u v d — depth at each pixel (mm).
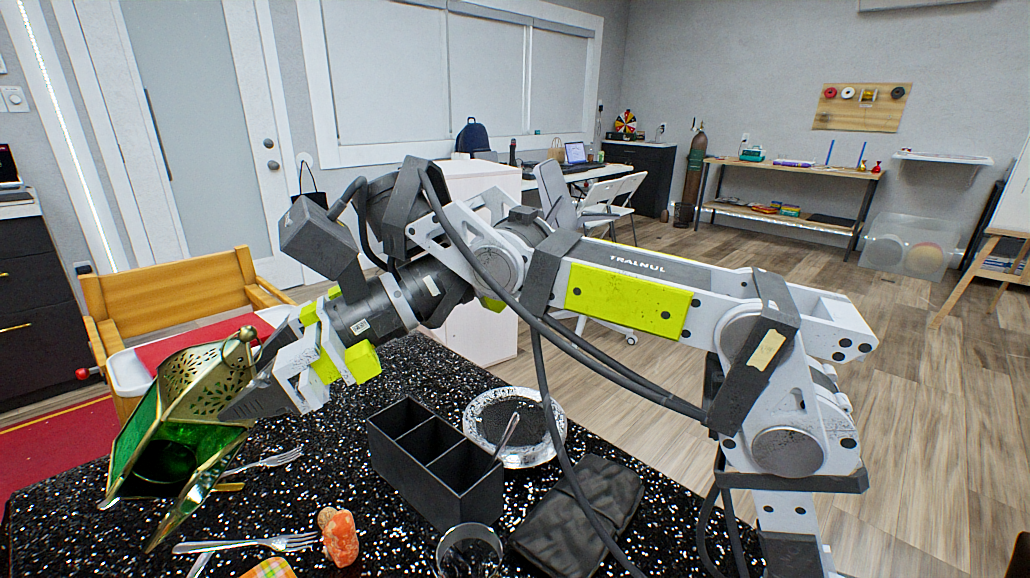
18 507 657
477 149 3593
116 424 1859
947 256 3932
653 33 5174
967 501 1587
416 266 386
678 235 4753
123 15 2238
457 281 375
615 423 1939
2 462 1663
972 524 1499
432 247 348
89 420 1883
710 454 1777
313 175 3127
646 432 1889
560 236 352
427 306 382
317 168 3134
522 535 604
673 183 5490
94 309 1128
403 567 584
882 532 1464
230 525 638
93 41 2172
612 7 5046
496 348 2314
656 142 5186
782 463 292
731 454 316
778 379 277
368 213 376
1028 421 2003
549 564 568
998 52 3430
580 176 3804
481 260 330
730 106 4820
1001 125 3519
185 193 2632
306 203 336
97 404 1977
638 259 336
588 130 5337
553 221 2295
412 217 374
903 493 1614
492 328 2252
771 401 284
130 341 2505
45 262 1843
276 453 769
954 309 3117
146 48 2332
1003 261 3505
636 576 332
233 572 574
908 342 2663
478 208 400
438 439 728
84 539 613
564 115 5010
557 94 4827
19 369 1876
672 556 606
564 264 315
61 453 1710
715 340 285
